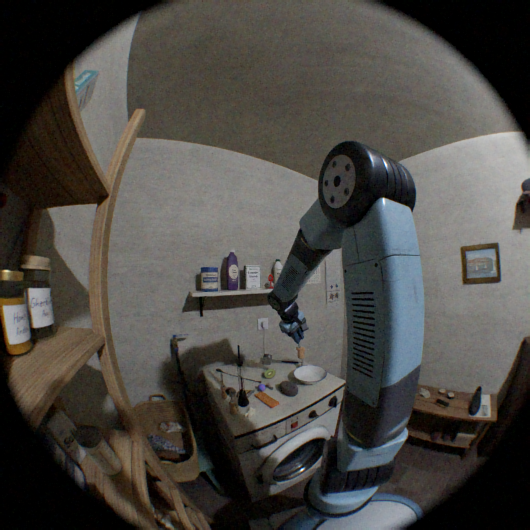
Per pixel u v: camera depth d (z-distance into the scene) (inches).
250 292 37.95
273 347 49.16
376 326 6.18
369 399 5.88
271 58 15.84
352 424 6.35
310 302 57.67
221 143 41.19
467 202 25.01
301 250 14.03
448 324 31.50
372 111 26.07
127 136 9.94
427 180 35.53
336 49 11.86
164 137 33.53
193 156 39.13
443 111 15.09
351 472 5.30
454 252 30.93
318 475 7.74
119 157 9.86
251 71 18.91
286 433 20.78
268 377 31.29
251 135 39.12
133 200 31.25
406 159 40.24
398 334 5.46
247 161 47.96
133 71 10.03
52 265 10.04
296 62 16.61
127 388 26.78
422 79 10.25
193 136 36.21
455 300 30.36
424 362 36.18
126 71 8.92
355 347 7.37
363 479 4.56
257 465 17.60
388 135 32.71
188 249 38.56
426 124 22.65
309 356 56.56
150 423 24.54
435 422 23.15
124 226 30.28
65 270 13.38
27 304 2.91
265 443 18.73
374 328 6.28
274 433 19.62
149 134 30.42
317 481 7.05
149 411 25.86
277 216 52.54
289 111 30.59
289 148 45.19
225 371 34.73
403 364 5.42
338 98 24.75
